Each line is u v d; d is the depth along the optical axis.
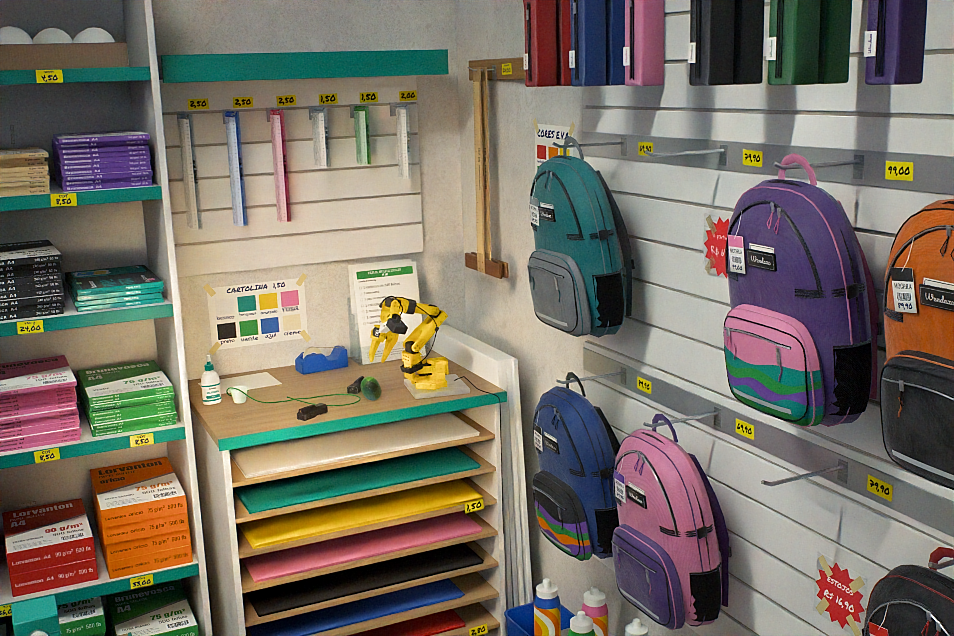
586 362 2.748
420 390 2.902
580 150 2.368
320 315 3.270
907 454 1.522
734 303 1.874
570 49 2.398
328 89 3.122
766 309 1.782
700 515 2.108
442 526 3.044
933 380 1.443
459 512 3.137
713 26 1.806
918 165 1.693
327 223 3.201
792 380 1.722
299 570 2.796
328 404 2.851
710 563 2.135
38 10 2.756
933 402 1.446
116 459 3.072
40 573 2.689
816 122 1.893
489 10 3.058
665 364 2.426
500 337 3.266
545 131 2.844
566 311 2.388
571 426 2.446
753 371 1.799
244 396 2.882
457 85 3.318
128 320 2.631
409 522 3.079
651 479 2.151
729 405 2.227
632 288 2.512
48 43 2.559
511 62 2.936
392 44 3.201
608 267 2.334
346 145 3.180
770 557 2.165
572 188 2.317
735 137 2.102
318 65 2.845
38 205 2.489
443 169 3.353
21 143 2.800
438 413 2.841
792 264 1.693
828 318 1.676
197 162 3.000
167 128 2.947
